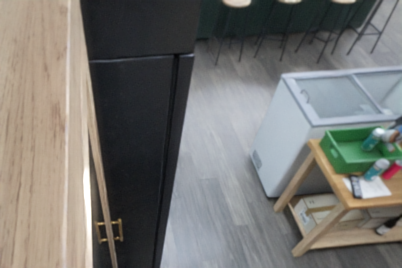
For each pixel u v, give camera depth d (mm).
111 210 1420
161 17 730
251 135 3272
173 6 712
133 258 1907
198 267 2464
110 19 722
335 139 2044
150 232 1641
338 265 2462
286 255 2513
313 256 2506
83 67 523
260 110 3490
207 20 4107
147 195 1348
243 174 2982
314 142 2081
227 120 3404
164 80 874
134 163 1161
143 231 1624
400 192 1847
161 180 1287
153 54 806
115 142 1059
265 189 2810
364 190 1857
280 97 2420
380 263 2468
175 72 869
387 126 2141
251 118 3418
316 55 4082
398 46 4182
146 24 740
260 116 3435
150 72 849
